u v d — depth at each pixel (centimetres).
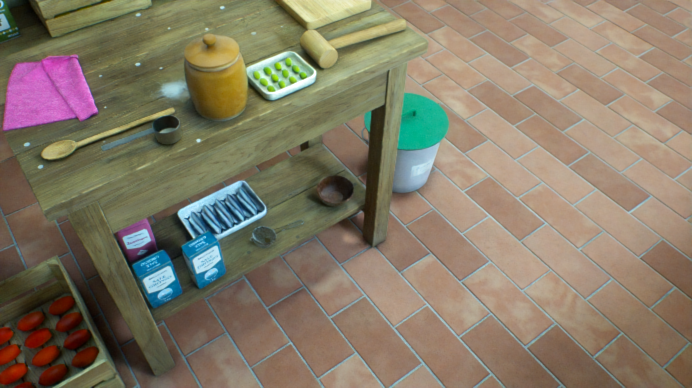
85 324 172.1
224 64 106.5
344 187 186.7
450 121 236.6
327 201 178.7
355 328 174.2
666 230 201.2
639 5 298.3
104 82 123.3
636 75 259.2
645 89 252.8
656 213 206.2
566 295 183.2
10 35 247.3
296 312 177.5
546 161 222.4
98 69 126.3
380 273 187.4
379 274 187.1
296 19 139.7
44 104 117.9
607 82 255.8
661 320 177.8
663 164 222.5
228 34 135.8
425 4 295.3
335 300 180.5
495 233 199.0
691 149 228.2
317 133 138.0
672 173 219.4
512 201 208.7
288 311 177.6
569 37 278.5
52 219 102.4
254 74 123.5
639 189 213.6
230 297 180.5
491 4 296.4
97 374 148.6
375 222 183.6
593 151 226.5
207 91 109.1
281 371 164.8
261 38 135.0
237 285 183.4
